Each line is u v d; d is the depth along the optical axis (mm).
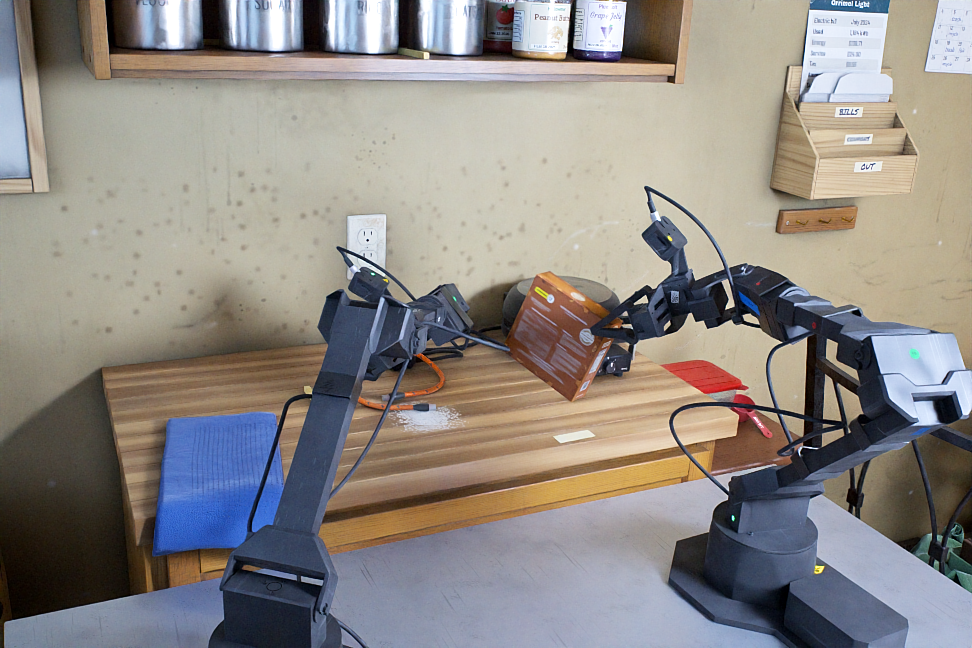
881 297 2270
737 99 1908
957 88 2158
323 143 1579
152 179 1483
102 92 1414
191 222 1529
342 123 1582
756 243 2050
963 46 2123
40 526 1581
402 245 1698
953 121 2186
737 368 2143
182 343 1585
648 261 1942
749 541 1107
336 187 1613
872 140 1984
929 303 2350
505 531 1253
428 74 1353
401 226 1686
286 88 1526
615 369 1589
